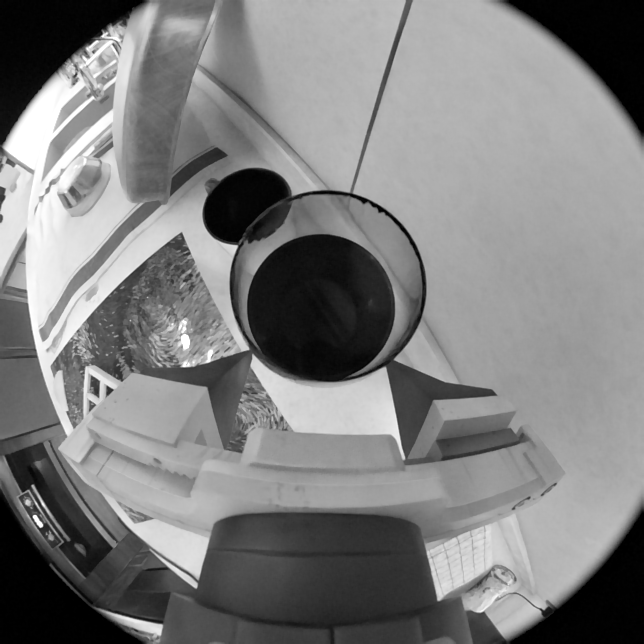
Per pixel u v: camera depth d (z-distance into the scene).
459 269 0.143
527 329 0.109
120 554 0.661
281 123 0.215
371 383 0.306
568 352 0.083
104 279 0.289
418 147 0.104
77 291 0.281
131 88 0.098
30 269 0.270
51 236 0.280
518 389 0.141
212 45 0.159
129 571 0.557
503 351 0.141
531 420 0.136
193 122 0.315
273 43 0.104
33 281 0.268
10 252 0.425
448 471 0.061
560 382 0.095
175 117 0.162
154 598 0.359
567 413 0.094
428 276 0.184
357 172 0.178
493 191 0.083
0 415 0.394
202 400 0.072
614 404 0.055
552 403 0.107
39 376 0.901
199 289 0.299
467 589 0.280
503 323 0.129
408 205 0.150
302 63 0.109
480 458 0.064
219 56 0.177
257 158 0.319
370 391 0.305
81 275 0.284
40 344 0.265
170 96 0.134
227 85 0.241
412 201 0.143
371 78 0.086
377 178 0.158
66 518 0.524
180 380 0.081
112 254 0.292
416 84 0.070
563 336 0.084
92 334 0.280
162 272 0.297
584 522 0.072
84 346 0.277
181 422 0.059
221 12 0.085
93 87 0.215
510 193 0.075
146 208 0.301
